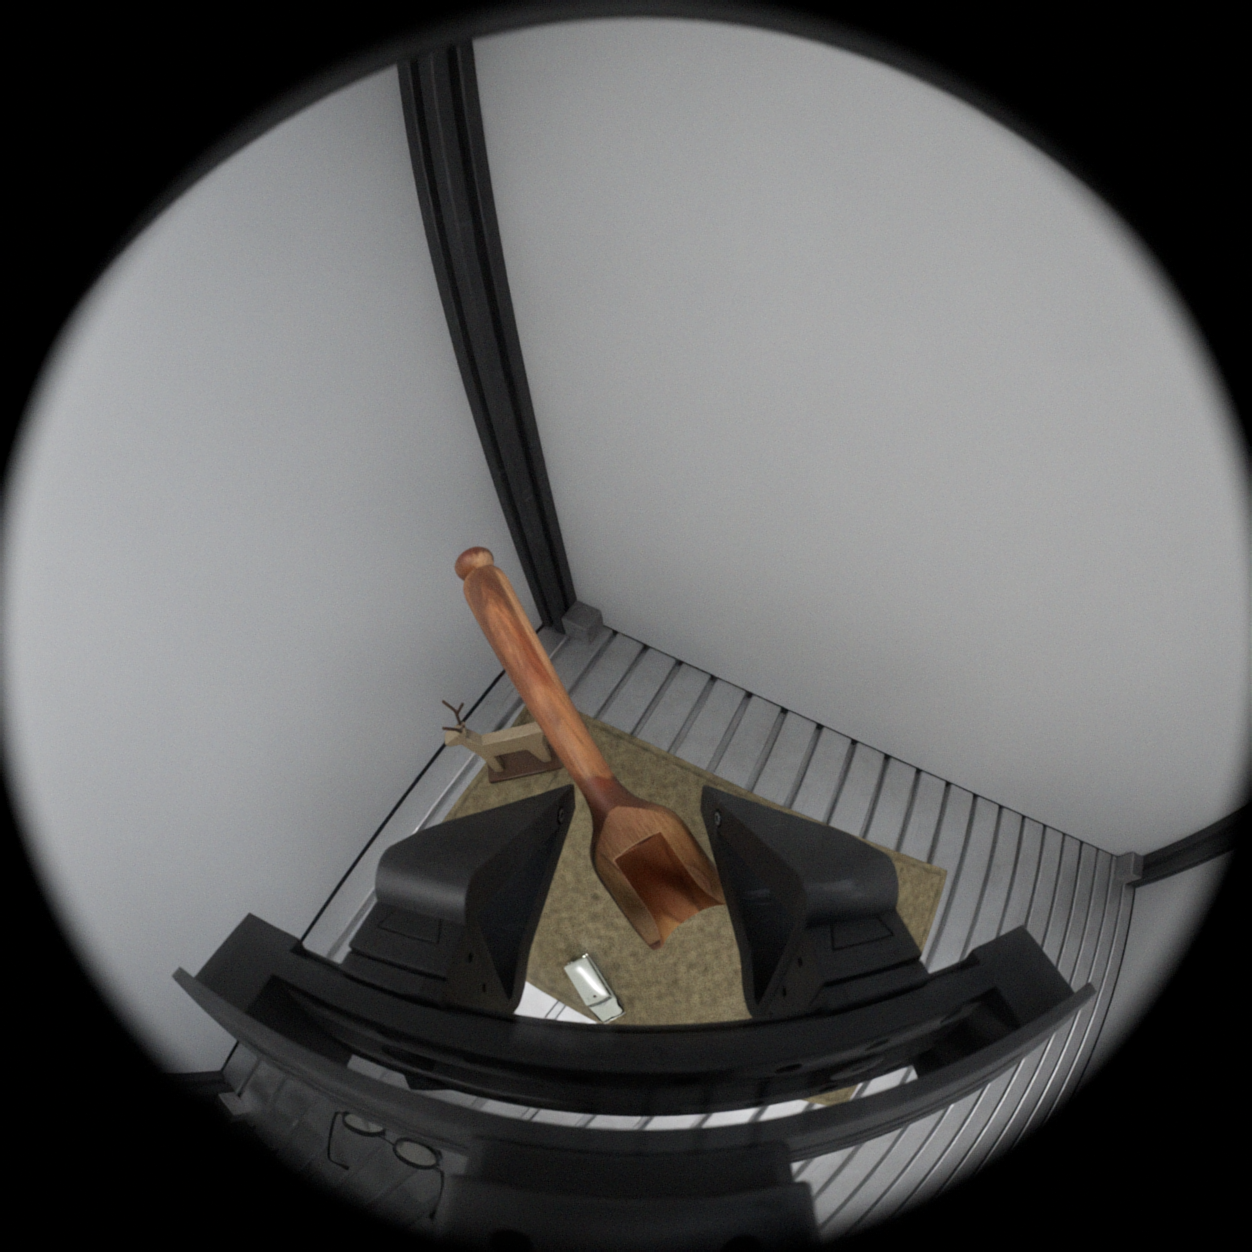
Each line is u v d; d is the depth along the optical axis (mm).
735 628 420
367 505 275
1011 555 195
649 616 490
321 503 238
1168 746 145
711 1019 275
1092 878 251
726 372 230
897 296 138
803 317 177
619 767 444
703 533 349
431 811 423
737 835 95
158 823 152
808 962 51
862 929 53
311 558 248
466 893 58
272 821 265
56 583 68
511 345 279
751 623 400
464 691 476
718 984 297
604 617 550
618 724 479
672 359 241
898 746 403
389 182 136
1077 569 163
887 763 423
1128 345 62
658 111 102
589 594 527
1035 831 323
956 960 261
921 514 222
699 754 451
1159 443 76
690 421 273
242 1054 168
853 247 130
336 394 210
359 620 309
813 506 270
